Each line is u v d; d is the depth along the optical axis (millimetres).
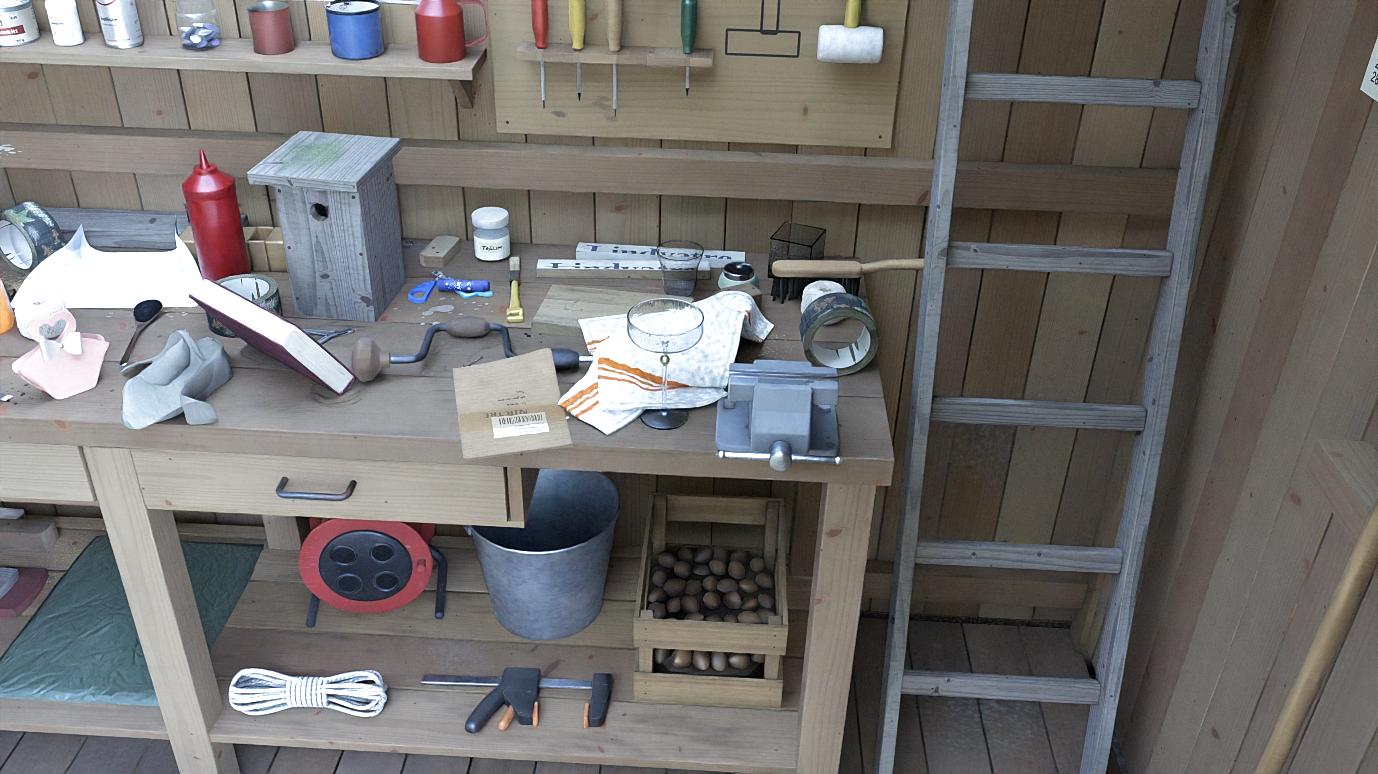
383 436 1628
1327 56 1606
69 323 1665
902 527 2002
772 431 1527
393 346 1833
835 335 1893
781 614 2034
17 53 1905
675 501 2289
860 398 1735
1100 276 2144
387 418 1662
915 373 1941
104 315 1896
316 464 1686
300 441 1640
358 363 1703
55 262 1994
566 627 2211
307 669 2144
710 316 1754
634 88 1992
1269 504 1711
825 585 1759
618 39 1909
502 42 1962
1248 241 1823
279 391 1716
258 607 2279
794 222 2120
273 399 1697
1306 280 1632
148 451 1690
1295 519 1631
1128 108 1979
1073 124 1999
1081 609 2509
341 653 2180
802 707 1915
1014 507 2427
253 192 2146
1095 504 2412
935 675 2104
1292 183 1689
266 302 1842
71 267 2028
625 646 2212
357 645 2199
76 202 2175
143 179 2143
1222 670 1841
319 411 1674
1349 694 1476
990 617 2588
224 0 1965
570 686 2104
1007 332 2215
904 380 2282
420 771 2222
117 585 2309
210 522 2562
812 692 1878
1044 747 2305
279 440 1641
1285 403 1677
